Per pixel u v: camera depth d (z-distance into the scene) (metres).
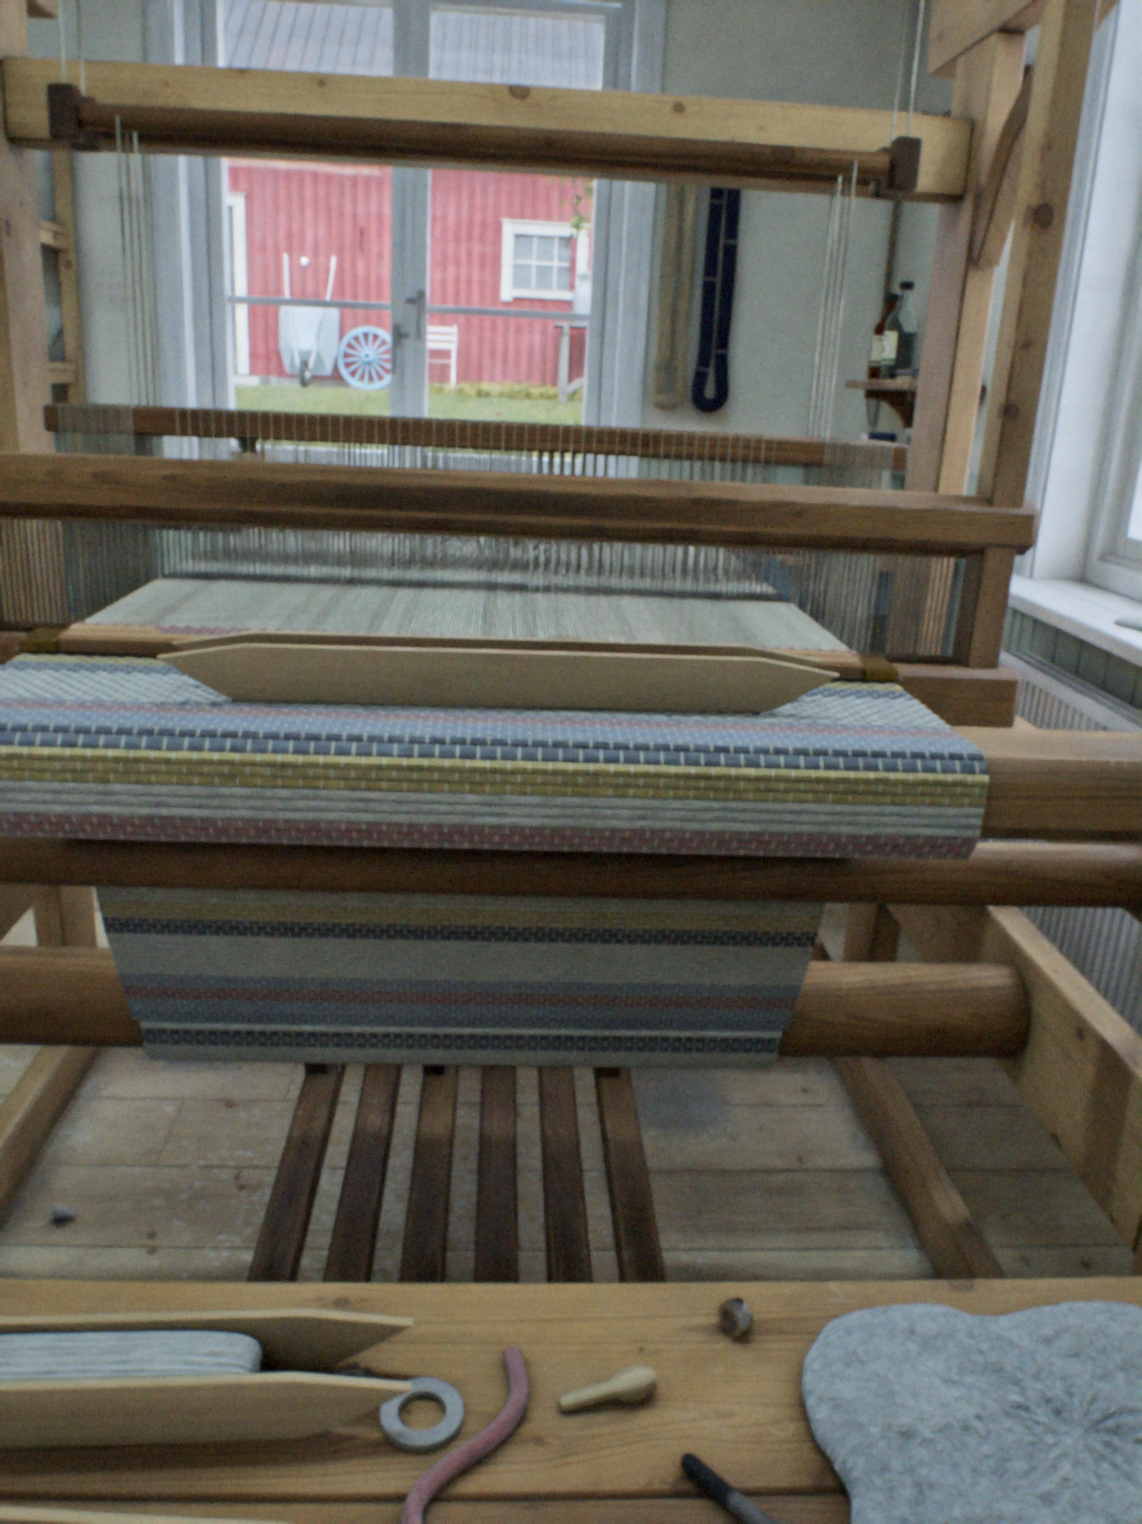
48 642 0.901
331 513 1.236
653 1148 1.807
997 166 1.478
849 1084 1.975
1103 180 1.978
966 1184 1.757
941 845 0.783
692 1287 0.715
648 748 0.758
